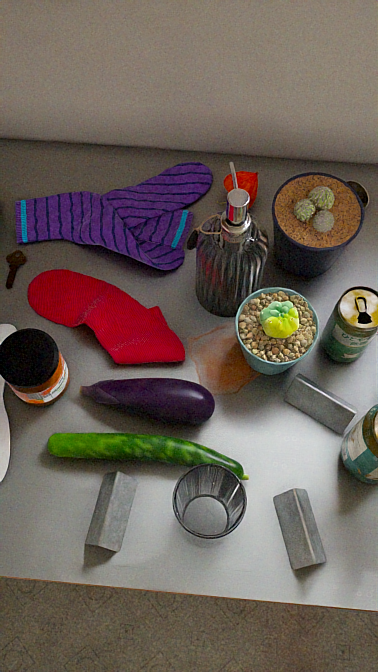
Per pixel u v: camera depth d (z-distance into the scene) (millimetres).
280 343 689
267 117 809
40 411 734
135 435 699
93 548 676
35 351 677
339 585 662
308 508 681
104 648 1359
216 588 661
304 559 651
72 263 808
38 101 818
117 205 815
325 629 1373
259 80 753
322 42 695
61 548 676
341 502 695
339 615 1384
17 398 740
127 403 704
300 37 691
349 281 798
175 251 806
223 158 870
